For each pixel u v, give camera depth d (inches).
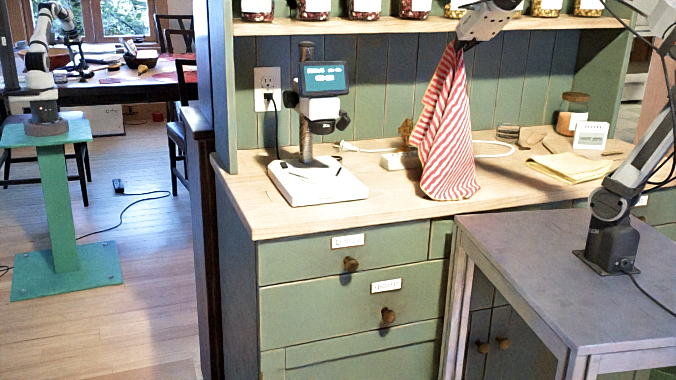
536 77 74.23
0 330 94.36
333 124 51.00
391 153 60.81
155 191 148.94
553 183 57.43
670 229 63.53
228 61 53.70
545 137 72.04
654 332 36.10
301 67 49.04
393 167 59.32
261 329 50.65
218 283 71.04
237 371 63.75
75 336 93.31
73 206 139.59
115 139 188.73
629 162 40.58
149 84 123.26
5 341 91.80
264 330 50.78
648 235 48.75
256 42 61.29
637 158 40.18
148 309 100.67
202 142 64.68
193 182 72.00
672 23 36.41
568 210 53.15
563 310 38.07
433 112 55.28
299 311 51.32
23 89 97.91
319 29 55.66
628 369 36.01
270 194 53.11
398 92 68.58
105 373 85.41
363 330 54.35
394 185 55.92
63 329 94.94
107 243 121.47
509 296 42.61
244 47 61.05
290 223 47.74
